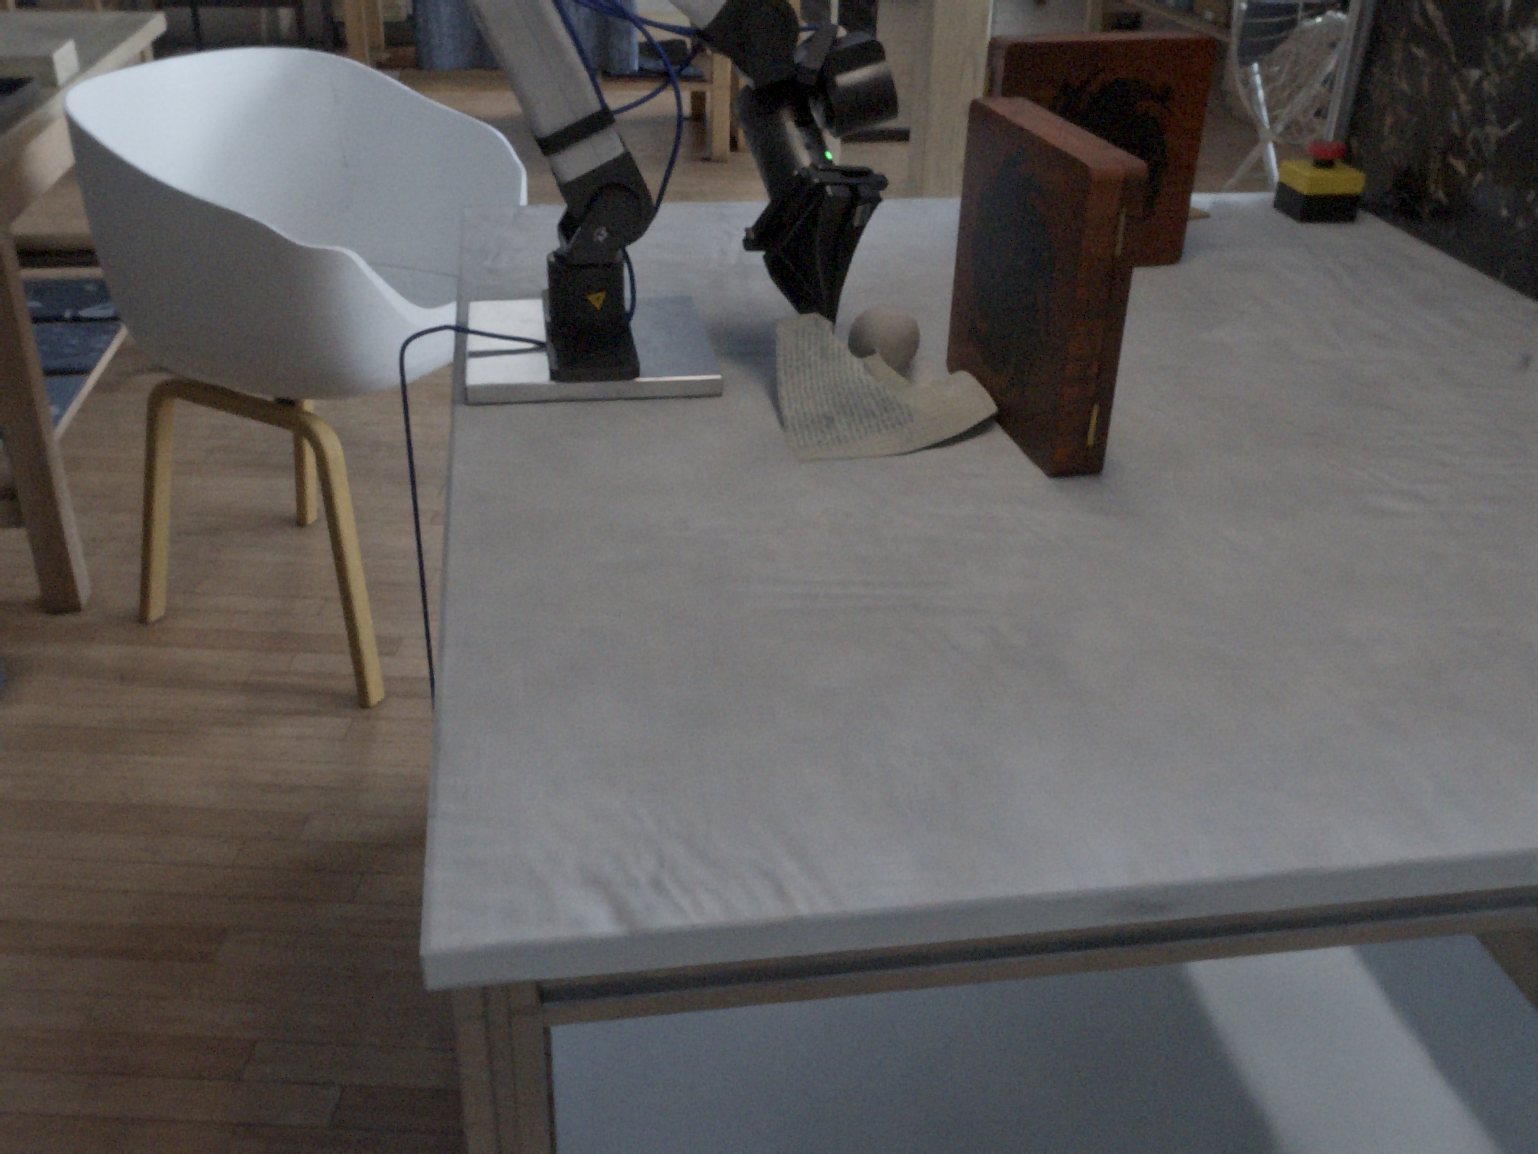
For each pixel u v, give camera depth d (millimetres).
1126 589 911
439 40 4788
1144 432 1126
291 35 7048
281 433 3086
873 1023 1379
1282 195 1691
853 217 1119
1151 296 1416
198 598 2484
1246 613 889
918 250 1529
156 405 2225
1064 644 852
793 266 1149
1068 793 729
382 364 2019
